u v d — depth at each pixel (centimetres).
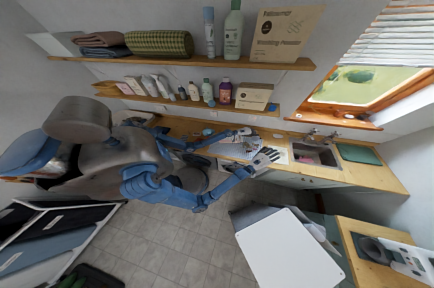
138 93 103.6
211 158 126.7
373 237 70.1
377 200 92.1
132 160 41.1
